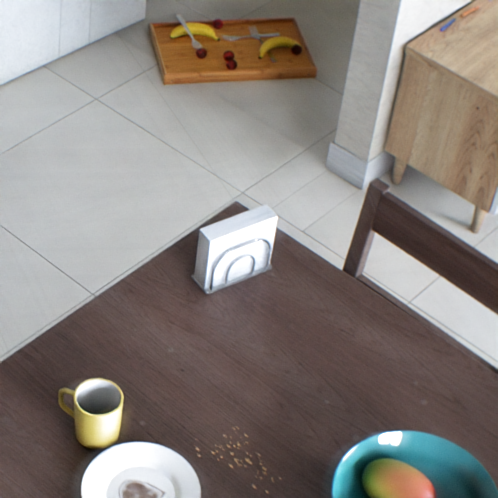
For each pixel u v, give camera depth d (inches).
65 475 81.66
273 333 90.35
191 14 169.86
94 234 140.15
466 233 141.89
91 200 143.88
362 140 142.37
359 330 90.74
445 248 90.42
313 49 165.14
